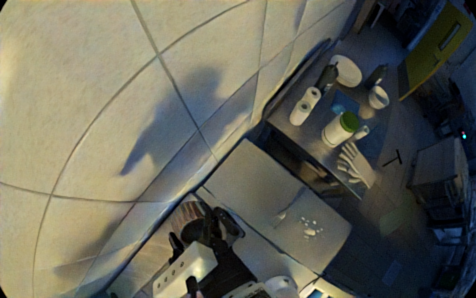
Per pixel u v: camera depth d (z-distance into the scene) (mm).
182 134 293
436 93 1165
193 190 612
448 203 691
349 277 1137
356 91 740
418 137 1554
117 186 214
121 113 150
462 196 456
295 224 562
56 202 111
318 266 505
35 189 77
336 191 777
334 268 1191
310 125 683
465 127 756
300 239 544
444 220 813
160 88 178
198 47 179
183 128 282
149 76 152
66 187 121
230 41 217
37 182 79
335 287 455
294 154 1002
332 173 623
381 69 581
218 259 182
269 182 609
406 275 975
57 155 97
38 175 79
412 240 1139
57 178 107
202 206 271
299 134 672
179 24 133
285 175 615
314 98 597
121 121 157
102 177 174
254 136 932
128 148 193
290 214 573
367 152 642
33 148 67
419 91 1801
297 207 580
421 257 1005
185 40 155
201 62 204
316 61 794
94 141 136
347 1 589
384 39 2233
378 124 673
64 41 54
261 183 609
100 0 56
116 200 229
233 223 223
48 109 70
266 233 556
